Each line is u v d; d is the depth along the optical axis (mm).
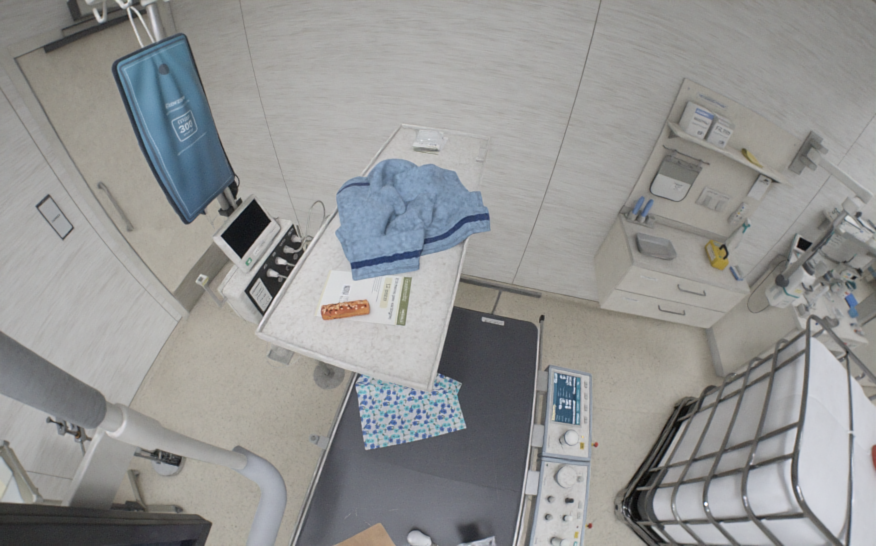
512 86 1254
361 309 453
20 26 401
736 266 1283
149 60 335
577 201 1616
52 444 740
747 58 763
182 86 424
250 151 1887
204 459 328
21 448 564
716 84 914
